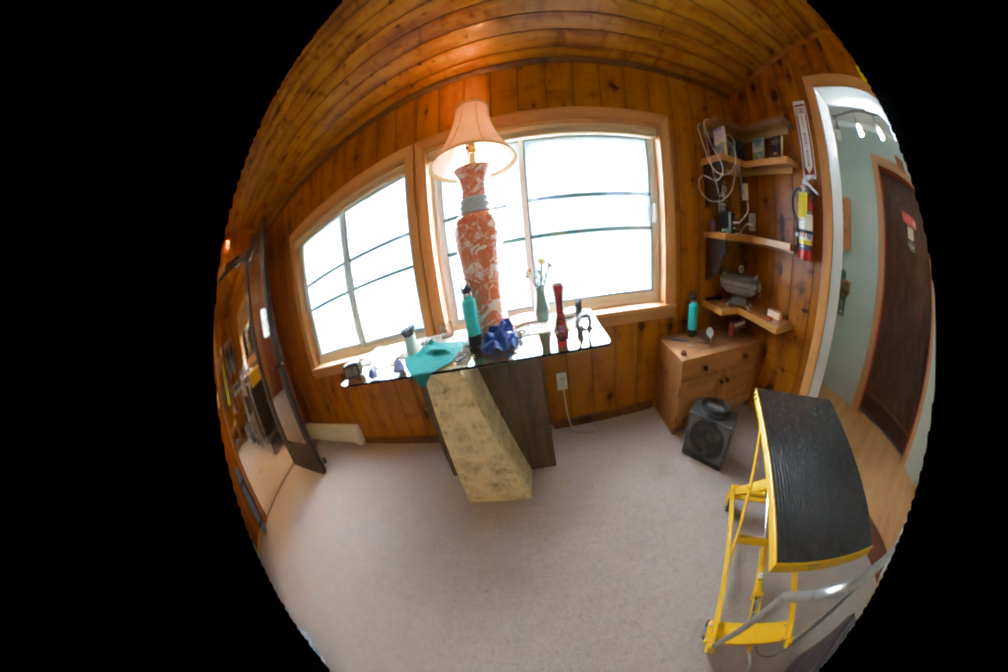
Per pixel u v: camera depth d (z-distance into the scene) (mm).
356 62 351
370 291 1370
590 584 828
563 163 1339
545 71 1026
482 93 1013
